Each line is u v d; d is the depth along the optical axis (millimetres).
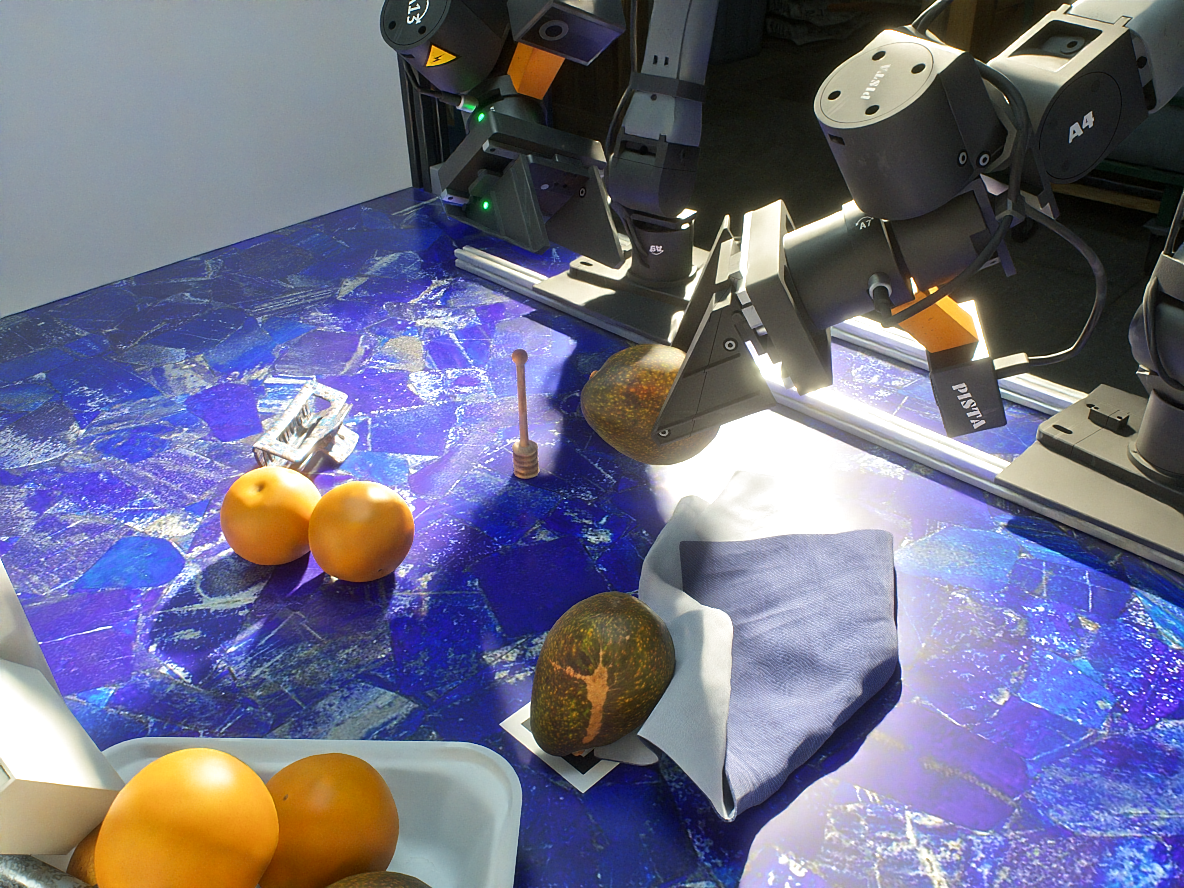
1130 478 766
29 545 777
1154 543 711
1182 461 741
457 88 747
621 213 1020
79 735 486
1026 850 544
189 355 1023
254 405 940
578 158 750
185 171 1184
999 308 3093
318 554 702
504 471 845
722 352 568
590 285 1076
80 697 648
